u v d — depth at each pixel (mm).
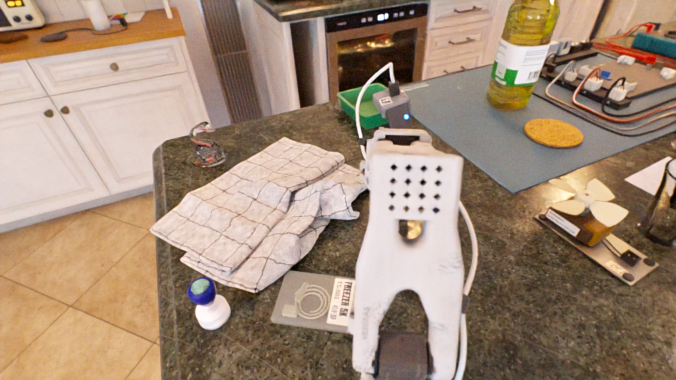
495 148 625
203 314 375
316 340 367
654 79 798
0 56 1302
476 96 787
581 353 348
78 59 1426
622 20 2141
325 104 789
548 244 456
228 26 1924
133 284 1509
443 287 197
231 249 452
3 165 1540
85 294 1478
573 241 452
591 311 382
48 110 1486
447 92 808
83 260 1622
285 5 1551
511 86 691
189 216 514
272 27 1733
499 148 625
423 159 186
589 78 815
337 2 1560
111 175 1767
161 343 389
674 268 421
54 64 1404
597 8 2202
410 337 218
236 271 431
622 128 655
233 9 1888
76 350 1292
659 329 364
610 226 431
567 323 372
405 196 195
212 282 361
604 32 2266
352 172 579
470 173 577
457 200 189
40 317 1402
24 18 1517
